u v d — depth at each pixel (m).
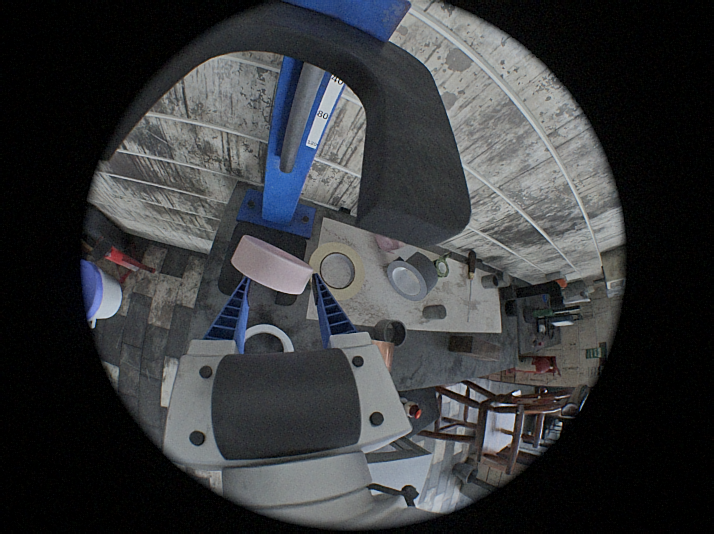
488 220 0.489
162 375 0.766
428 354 0.488
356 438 0.062
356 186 0.434
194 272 1.002
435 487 1.190
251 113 0.270
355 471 0.056
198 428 0.052
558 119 0.193
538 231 0.492
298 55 0.067
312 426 0.057
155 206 0.560
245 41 0.053
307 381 0.065
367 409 0.077
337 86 0.146
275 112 0.172
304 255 0.406
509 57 0.146
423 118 0.068
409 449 0.458
